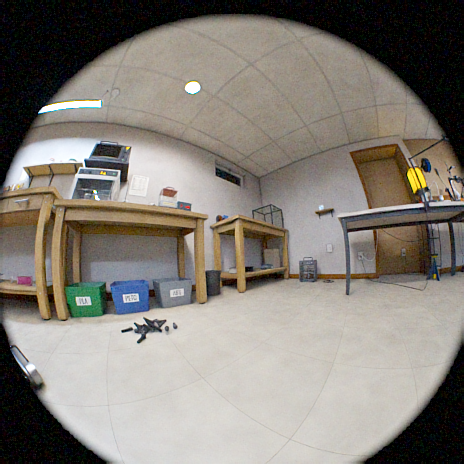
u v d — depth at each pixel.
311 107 0.949
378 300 0.664
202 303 1.156
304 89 0.699
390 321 0.372
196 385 0.282
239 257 1.550
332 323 0.576
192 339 0.561
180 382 0.285
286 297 1.215
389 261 1.358
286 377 0.299
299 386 0.250
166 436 0.094
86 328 0.423
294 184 2.305
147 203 1.349
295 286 1.672
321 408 0.152
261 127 1.466
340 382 0.211
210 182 1.988
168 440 0.085
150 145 1.294
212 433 0.127
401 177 0.976
